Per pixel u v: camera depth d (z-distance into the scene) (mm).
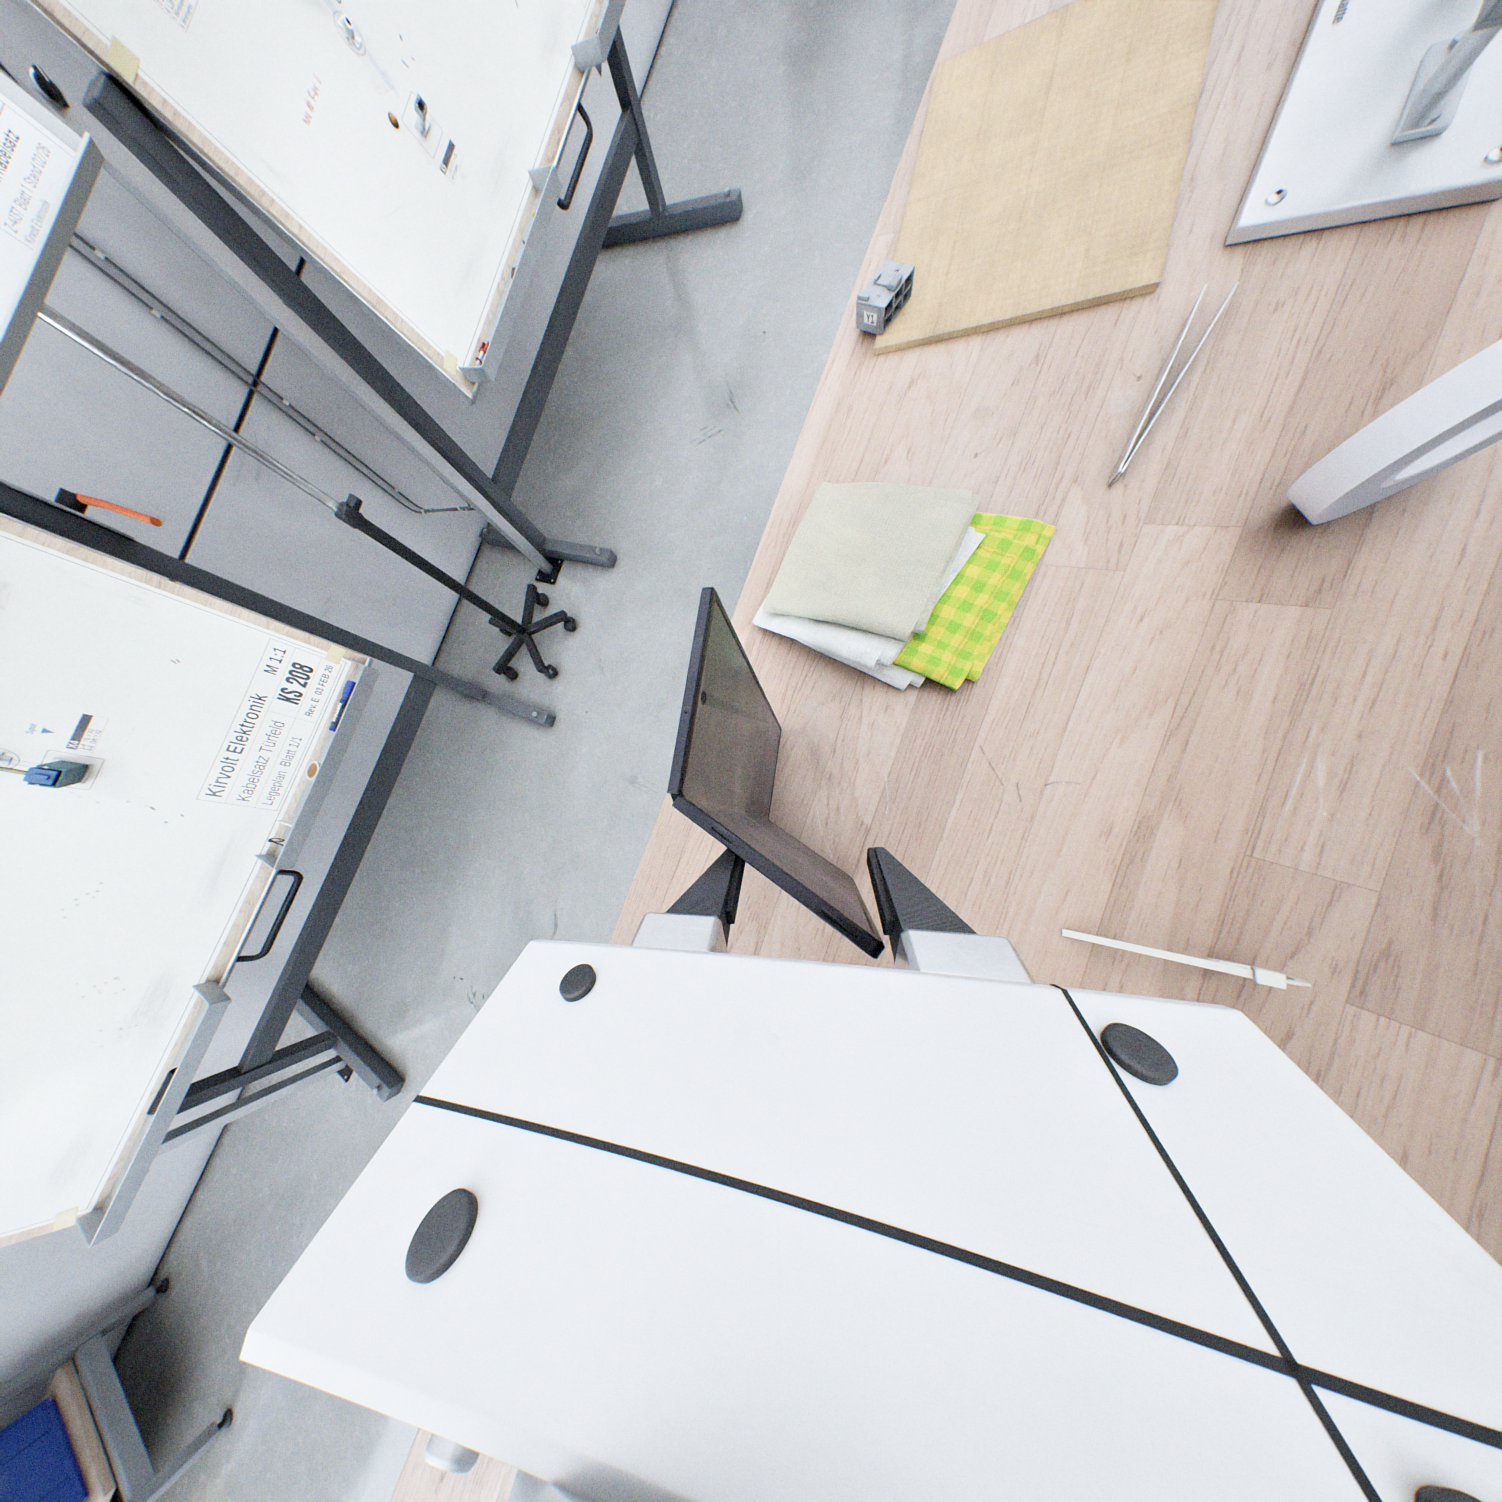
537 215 970
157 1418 1522
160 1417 1518
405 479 1483
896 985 56
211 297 1060
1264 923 180
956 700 233
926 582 234
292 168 799
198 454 1104
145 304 985
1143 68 255
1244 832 186
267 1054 1326
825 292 1376
